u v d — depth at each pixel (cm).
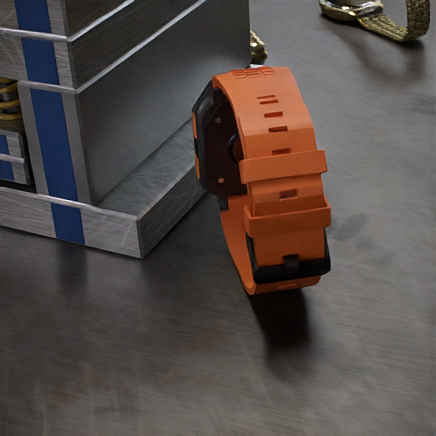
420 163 42.9
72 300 35.9
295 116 30.9
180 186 39.5
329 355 32.3
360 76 51.3
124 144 38.7
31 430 30.2
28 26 34.3
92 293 36.2
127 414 30.5
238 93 32.1
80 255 38.4
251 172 30.2
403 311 34.1
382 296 34.9
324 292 35.3
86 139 36.1
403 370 31.5
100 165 37.4
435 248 37.2
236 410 30.4
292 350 32.7
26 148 38.0
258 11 60.6
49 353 33.3
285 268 31.5
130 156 39.3
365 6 57.7
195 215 40.4
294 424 29.7
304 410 30.2
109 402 31.1
